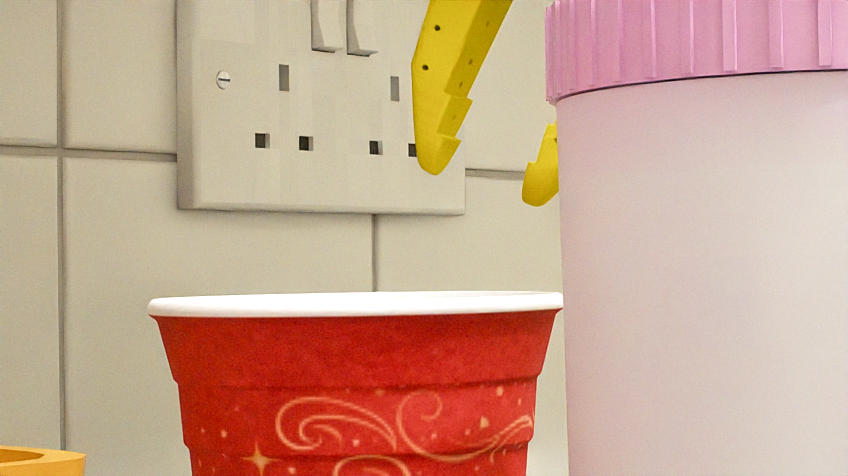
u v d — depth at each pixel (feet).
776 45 0.875
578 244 0.980
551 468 2.805
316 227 2.443
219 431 1.236
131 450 2.203
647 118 0.923
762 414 0.886
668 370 0.916
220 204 2.275
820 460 0.874
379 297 1.438
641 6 0.921
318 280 2.444
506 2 1.665
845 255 0.870
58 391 2.125
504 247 2.731
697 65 0.899
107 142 2.186
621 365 0.942
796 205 0.877
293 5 2.372
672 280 0.914
